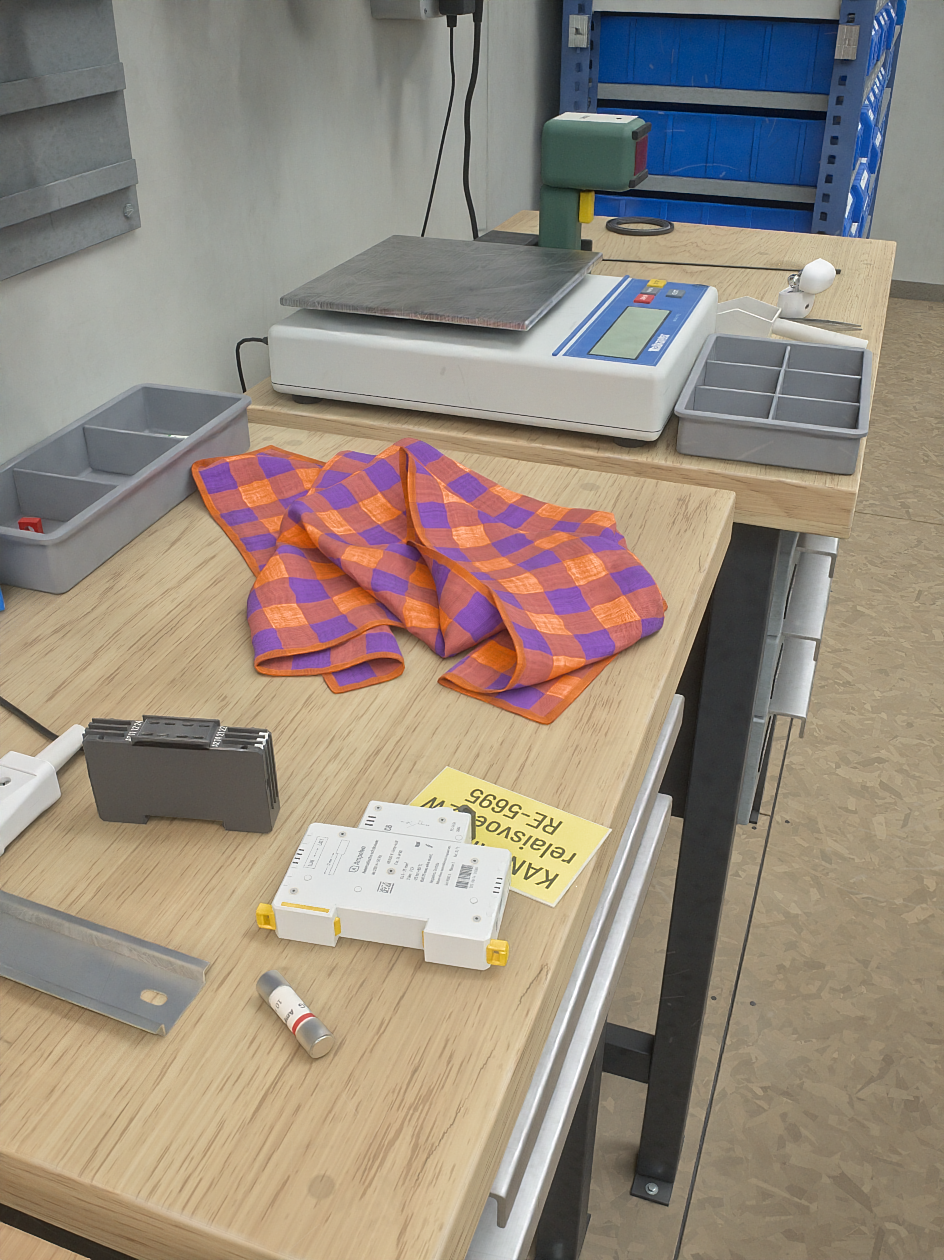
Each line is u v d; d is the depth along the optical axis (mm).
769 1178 1318
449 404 884
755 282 1262
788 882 1734
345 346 890
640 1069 1235
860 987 1560
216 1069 394
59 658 615
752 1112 1394
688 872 1063
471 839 488
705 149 1637
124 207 806
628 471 851
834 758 1992
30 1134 371
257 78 948
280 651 604
